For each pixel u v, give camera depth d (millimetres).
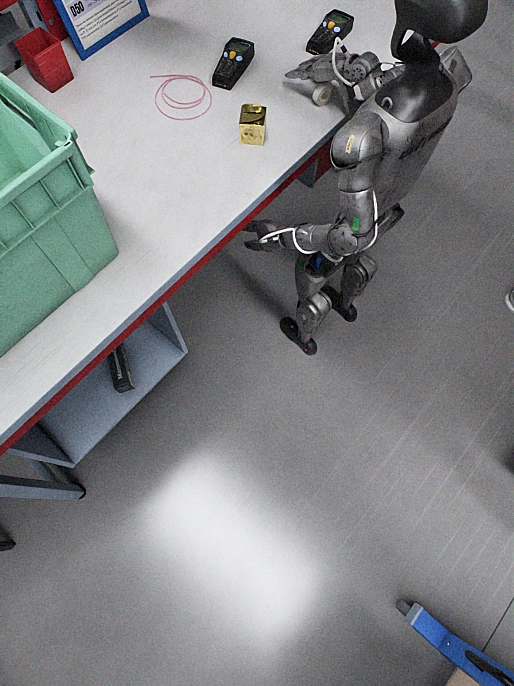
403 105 783
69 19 1094
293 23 1222
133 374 1366
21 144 880
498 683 965
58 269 816
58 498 1430
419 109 782
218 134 1073
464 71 854
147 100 1116
